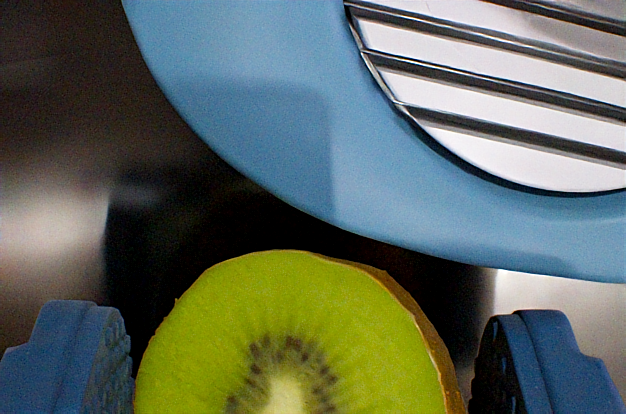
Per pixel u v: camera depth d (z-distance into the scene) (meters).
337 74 0.135
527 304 0.184
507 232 0.142
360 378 0.147
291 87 0.135
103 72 0.169
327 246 0.179
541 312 0.148
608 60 0.149
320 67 0.135
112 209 0.175
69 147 0.172
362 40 0.141
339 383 0.149
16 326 0.180
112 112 0.171
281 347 0.152
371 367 0.147
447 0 0.138
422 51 0.137
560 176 0.143
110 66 0.169
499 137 0.145
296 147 0.138
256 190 0.176
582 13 0.147
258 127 0.137
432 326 0.156
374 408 0.146
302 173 0.139
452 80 0.147
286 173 0.138
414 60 0.147
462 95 0.139
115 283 0.179
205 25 0.133
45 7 0.166
